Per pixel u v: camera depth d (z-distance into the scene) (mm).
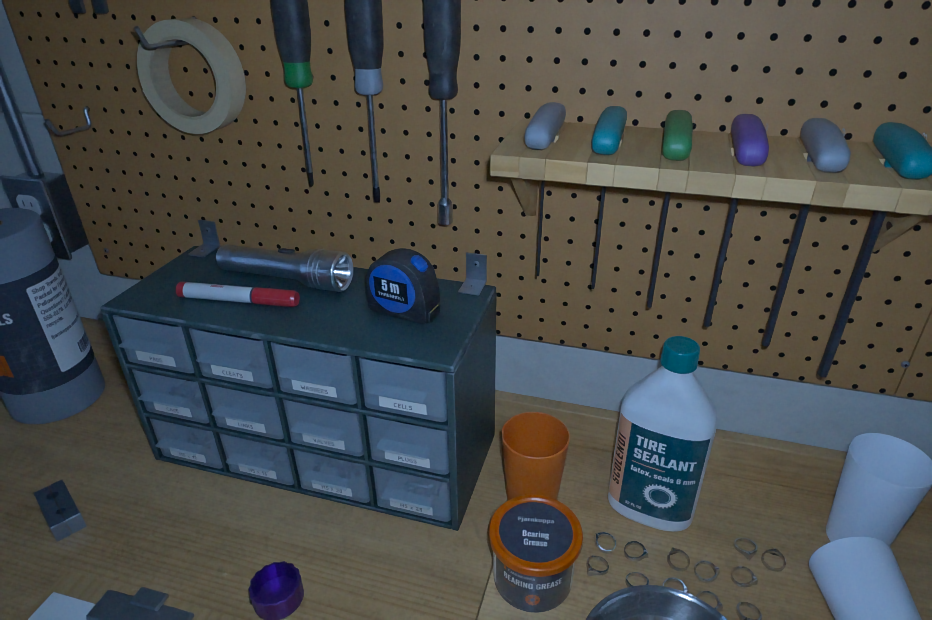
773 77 530
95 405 883
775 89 534
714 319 657
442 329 629
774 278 617
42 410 838
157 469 777
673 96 560
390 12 593
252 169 726
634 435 643
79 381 857
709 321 594
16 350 788
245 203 754
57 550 677
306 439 687
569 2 545
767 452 727
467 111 620
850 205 456
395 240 720
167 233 814
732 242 611
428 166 661
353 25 573
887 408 678
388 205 699
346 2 567
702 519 704
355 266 755
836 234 580
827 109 531
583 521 703
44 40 718
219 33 639
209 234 791
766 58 525
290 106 672
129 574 651
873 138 532
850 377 647
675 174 480
